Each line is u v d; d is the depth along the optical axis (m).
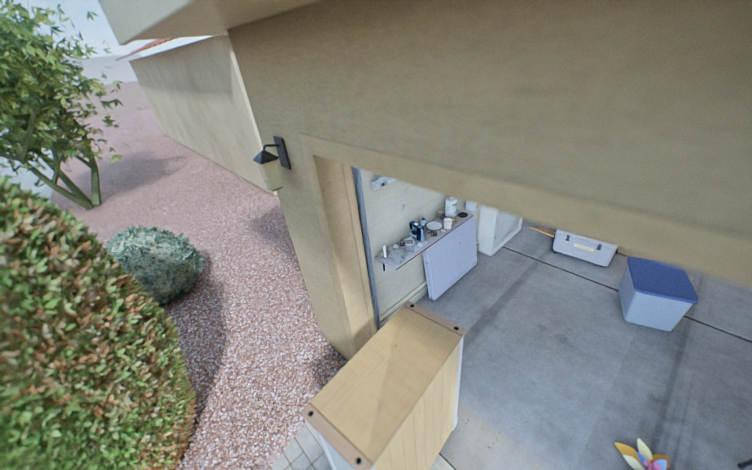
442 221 3.181
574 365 2.698
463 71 0.842
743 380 2.456
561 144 0.741
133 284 1.969
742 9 0.472
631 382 2.526
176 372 2.119
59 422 1.435
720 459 2.042
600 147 0.686
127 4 1.248
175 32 1.635
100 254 1.736
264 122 1.956
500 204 0.933
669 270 2.956
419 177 1.139
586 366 2.680
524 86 0.746
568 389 2.526
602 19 0.592
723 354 2.654
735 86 0.509
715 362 2.601
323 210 1.875
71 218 1.654
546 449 2.183
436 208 3.203
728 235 0.590
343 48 1.144
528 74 0.728
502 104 0.803
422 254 3.326
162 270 3.623
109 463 1.754
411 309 1.955
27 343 1.422
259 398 2.712
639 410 2.341
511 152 0.842
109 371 1.631
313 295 2.839
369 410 1.439
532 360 2.776
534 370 2.694
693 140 0.573
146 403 1.799
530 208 0.867
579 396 2.471
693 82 0.541
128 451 1.781
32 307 1.334
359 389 1.532
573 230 0.807
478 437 2.289
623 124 0.638
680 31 0.527
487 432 2.312
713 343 2.750
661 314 2.825
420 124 1.033
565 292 3.440
